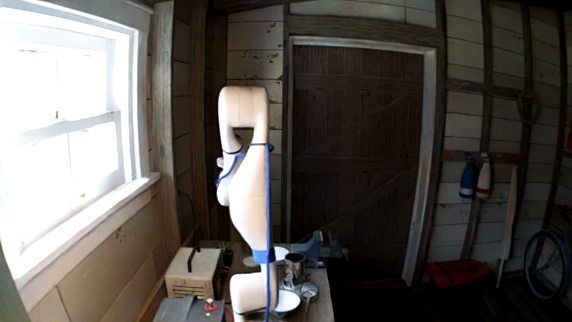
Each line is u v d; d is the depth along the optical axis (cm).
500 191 239.2
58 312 58.0
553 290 210.6
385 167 253.0
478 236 249.4
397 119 245.8
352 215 263.2
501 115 223.4
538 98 217.9
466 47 212.0
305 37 215.2
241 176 68.0
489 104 213.2
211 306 76.1
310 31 205.6
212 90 219.4
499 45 209.3
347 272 278.7
